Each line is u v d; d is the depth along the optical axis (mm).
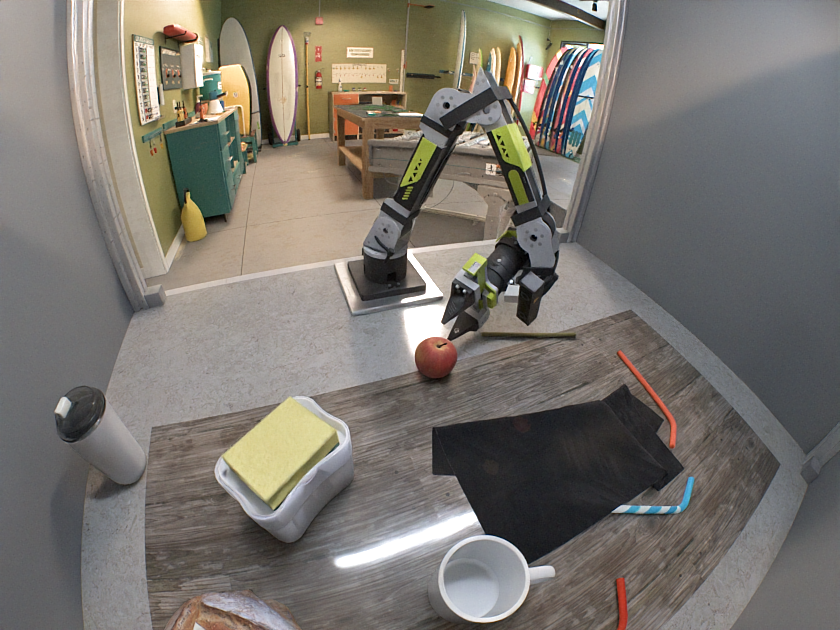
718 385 548
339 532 342
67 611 141
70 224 375
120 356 510
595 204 914
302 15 4329
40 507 191
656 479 387
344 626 255
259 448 296
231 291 697
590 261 927
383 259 669
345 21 4667
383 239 652
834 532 141
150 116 1644
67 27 225
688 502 349
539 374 563
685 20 439
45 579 139
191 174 2284
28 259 263
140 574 243
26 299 257
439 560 324
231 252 2243
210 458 392
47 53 205
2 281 207
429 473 413
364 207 2993
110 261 522
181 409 447
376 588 293
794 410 417
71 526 234
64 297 354
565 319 695
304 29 4515
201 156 2238
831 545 129
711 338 633
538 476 410
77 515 257
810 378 382
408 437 455
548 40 6007
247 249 2285
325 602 274
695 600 239
